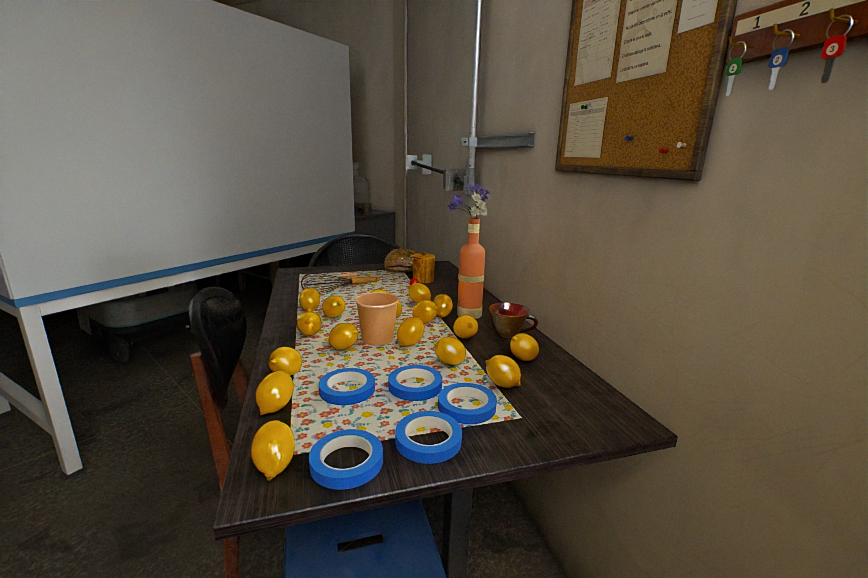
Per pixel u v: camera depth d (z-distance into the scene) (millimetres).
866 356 537
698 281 766
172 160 1690
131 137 1555
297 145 2203
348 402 827
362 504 610
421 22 2386
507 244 1508
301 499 602
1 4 1220
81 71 1400
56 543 1331
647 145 847
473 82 1601
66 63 1364
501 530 1418
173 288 2569
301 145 2225
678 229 801
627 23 875
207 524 1412
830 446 582
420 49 2440
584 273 1089
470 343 1119
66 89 1375
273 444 627
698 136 730
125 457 1707
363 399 842
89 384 2224
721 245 719
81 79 1404
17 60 1268
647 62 832
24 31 1270
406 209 3039
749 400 689
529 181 1330
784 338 631
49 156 1368
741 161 677
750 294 676
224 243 1945
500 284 1587
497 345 1111
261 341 1099
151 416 1974
